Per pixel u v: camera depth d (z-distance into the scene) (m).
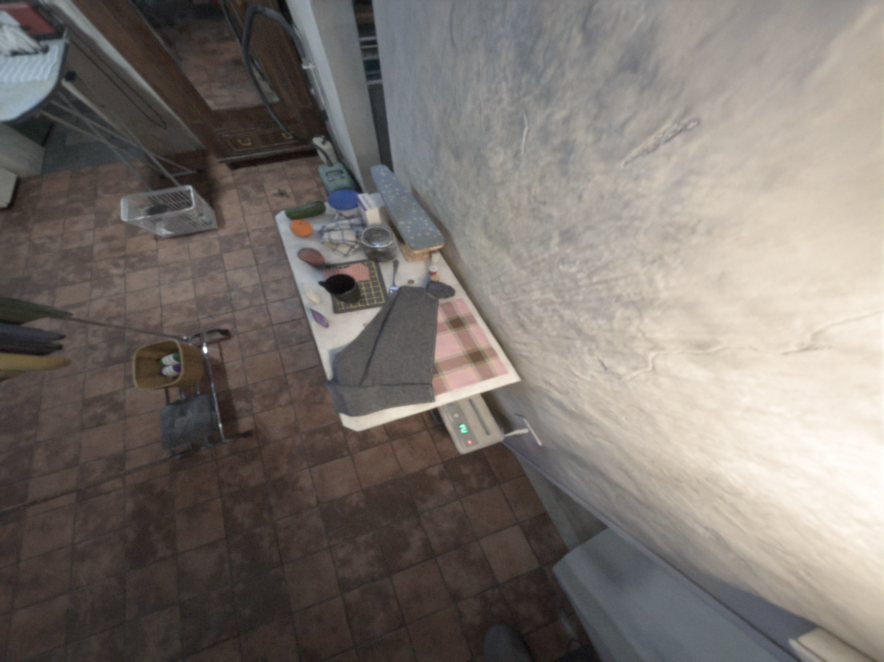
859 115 0.113
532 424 0.709
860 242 0.127
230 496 1.202
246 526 1.156
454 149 0.447
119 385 1.409
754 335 0.181
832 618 0.215
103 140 1.541
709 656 0.670
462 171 0.456
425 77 0.430
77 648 0.989
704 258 0.188
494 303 0.580
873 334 0.136
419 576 1.092
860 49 0.107
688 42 0.149
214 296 1.655
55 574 1.078
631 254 0.237
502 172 0.355
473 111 0.355
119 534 1.137
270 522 1.166
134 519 1.160
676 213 0.192
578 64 0.207
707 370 0.221
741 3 0.128
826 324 0.149
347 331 0.631
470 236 0.543
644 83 0.175
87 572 1.082
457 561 1.115
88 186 2.068
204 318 1.592
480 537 1.152
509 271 0.456
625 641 0.770
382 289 0.679
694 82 0.154
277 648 0.997
